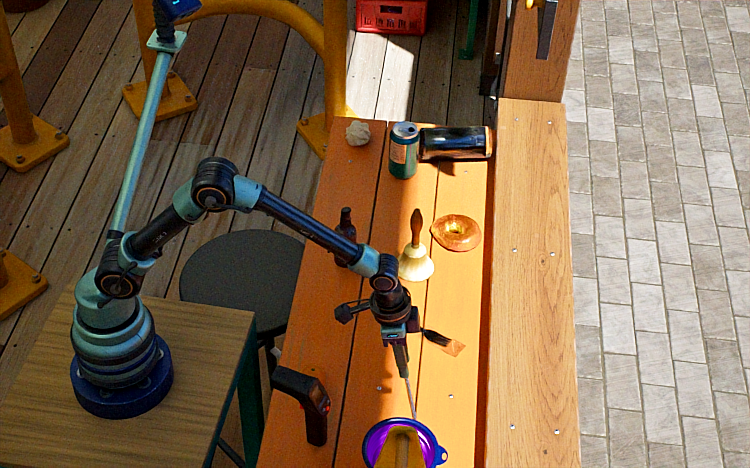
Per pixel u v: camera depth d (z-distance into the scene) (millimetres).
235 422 2905
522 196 2142
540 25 1898
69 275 3283
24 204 3509
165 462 1729
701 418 2981
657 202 3630
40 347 1894
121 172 3642
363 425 1781
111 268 1592
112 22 4310
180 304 1979
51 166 3652
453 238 2078
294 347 1899
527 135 2287
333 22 3425
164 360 1825
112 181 3607
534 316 1907
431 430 1779
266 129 3841
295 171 3677
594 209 3593
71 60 4108
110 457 1733
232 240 2386
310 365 1810
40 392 1823
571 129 3908
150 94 1845
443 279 2034
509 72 2335
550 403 1768
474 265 2064
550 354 1844
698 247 3475
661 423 2958
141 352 1727
